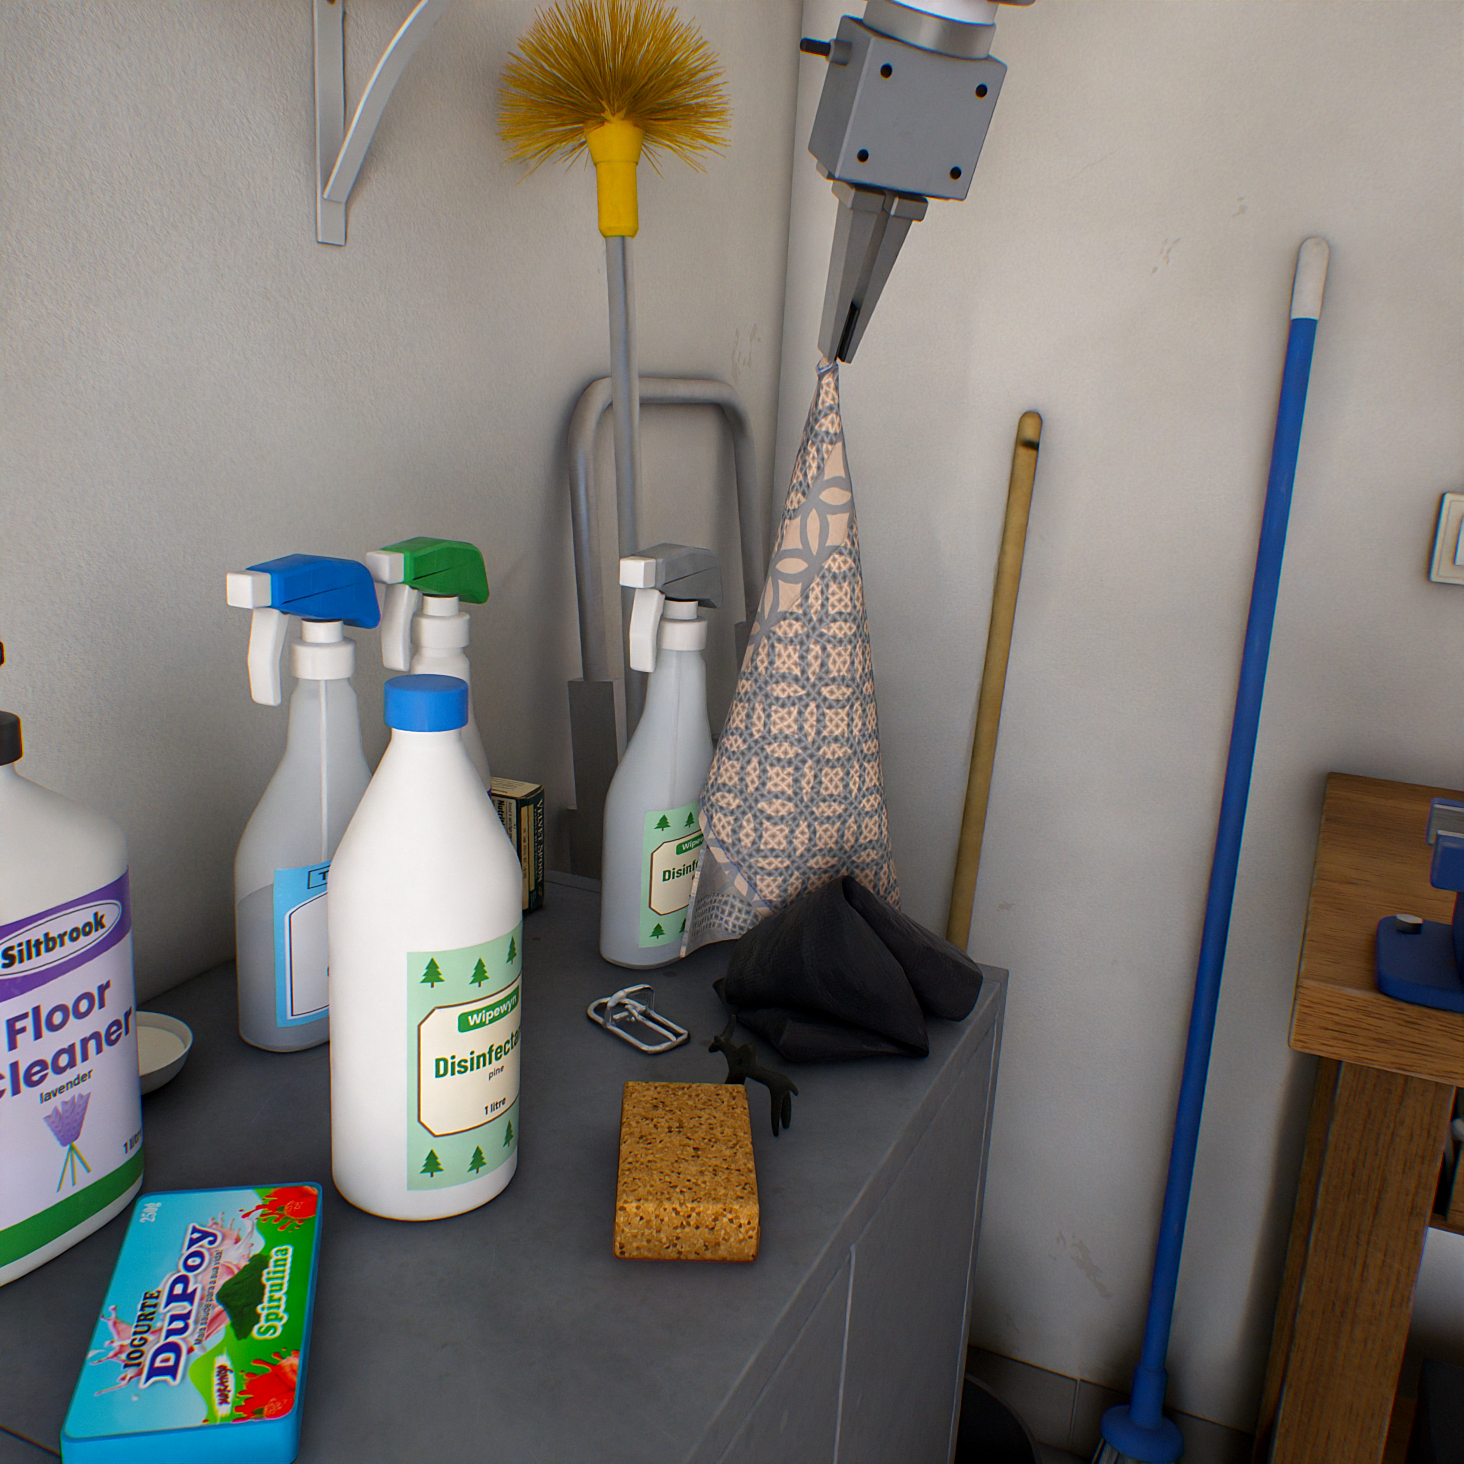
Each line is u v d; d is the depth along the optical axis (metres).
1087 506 1.471
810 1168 0.698
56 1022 0.576
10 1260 0.576
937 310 1.493
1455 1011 0.869
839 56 0.732
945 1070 0.810
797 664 0.855
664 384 1.285
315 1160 0.682
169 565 0.807
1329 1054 0.910
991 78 0.738
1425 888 1.091
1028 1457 1.300
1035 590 1.511
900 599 1.575
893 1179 0.741
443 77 0.965
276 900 0.756
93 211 0.725
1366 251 1.320
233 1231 0.593
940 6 0.705
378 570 0.814
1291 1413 1.017
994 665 1.473
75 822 0.583
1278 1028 1.501
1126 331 1.421
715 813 0.882
